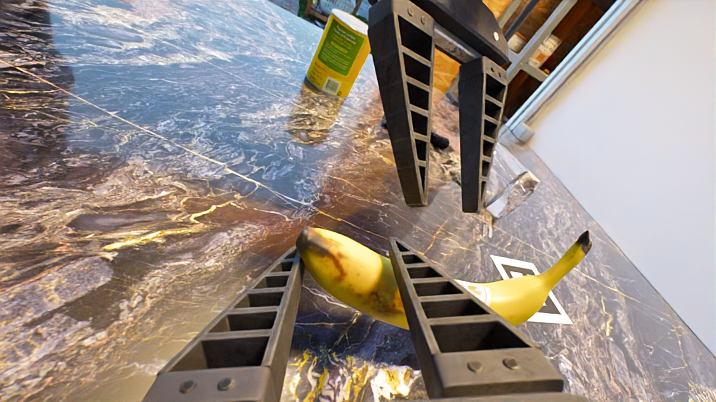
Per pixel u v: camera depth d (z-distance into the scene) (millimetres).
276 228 262
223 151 296
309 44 626
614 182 710
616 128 736
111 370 153
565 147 835
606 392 319
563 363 319
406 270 156
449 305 132
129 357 159
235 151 304
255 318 131
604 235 683
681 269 575
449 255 354
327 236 172
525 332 324
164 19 416
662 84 677
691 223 579
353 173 377
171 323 178
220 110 338
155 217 218
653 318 502
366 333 234
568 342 348
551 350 324
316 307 229
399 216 360
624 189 689
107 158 232
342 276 170
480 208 223
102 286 175
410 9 173
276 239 254
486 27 219
